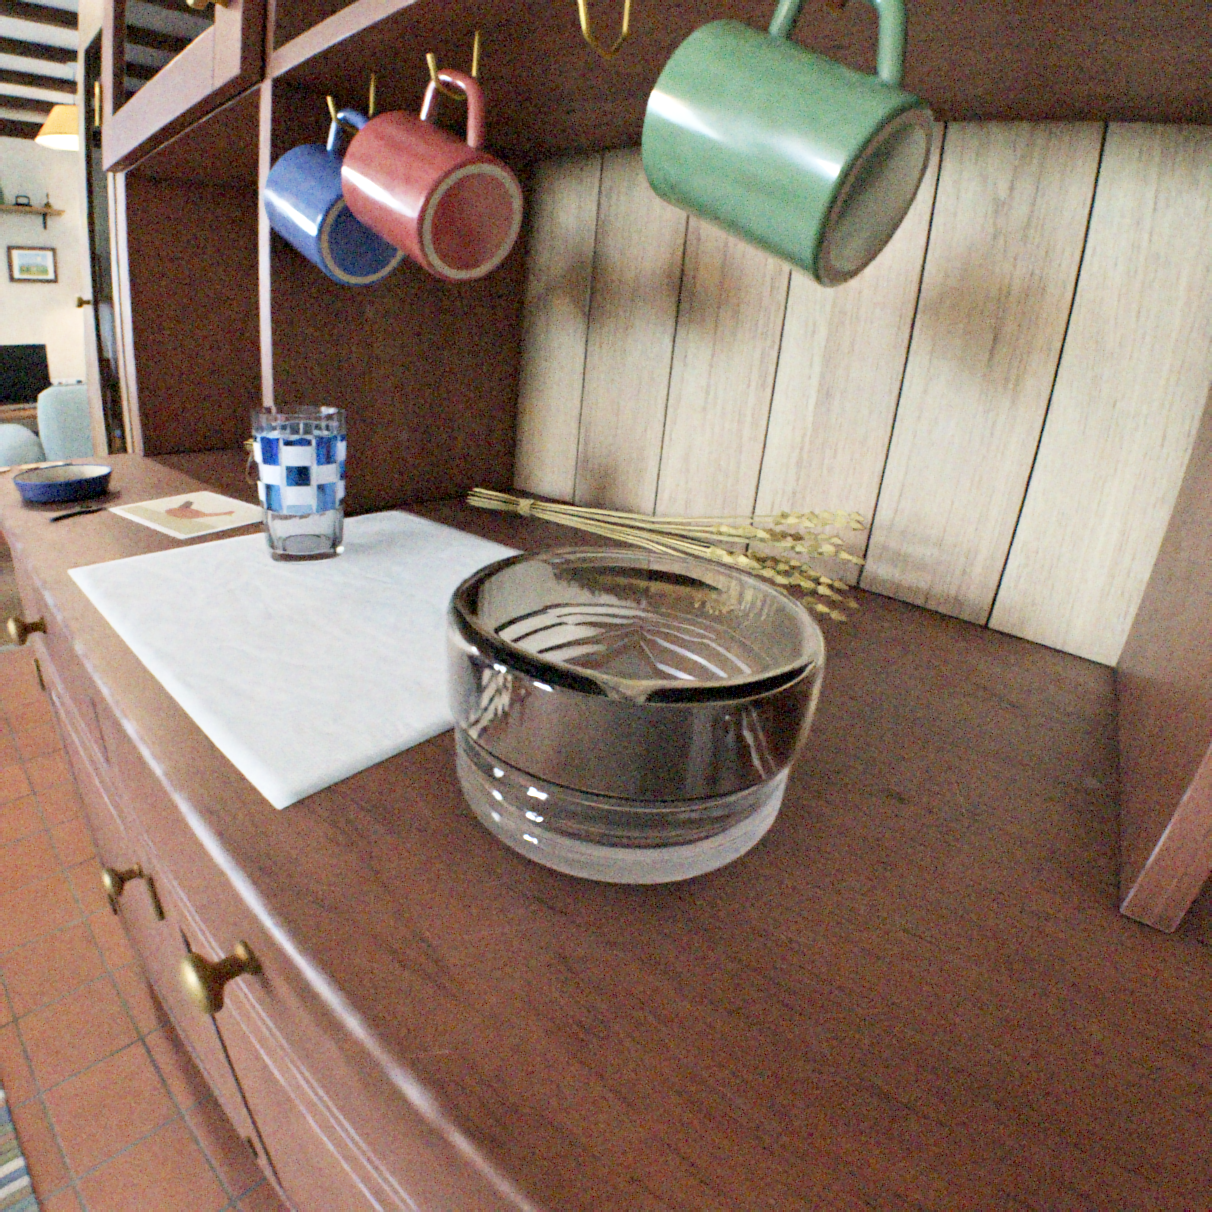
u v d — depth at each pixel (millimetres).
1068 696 371
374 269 454
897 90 197
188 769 239
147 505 580
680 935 192
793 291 506
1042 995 173
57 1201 645
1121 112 322
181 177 708
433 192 332
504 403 717
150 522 530
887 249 452
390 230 364
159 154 604
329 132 429
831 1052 156
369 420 593
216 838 208
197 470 744
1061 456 412
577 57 381
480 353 669
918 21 282
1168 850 189
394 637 367
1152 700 274
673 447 616
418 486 661
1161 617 313
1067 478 413
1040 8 245
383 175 348
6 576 2522
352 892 195
